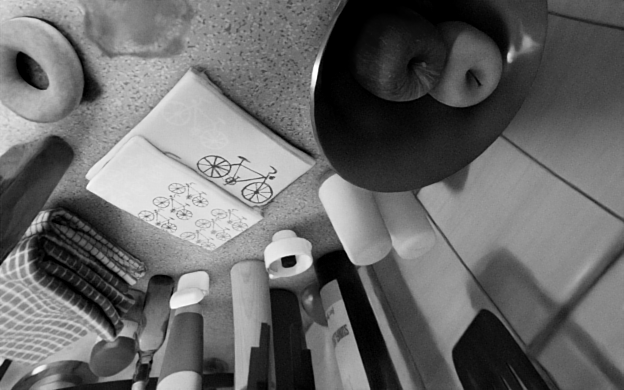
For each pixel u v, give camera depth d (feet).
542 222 0.588
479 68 0.619
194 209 0.867
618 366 0.482
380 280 0.988
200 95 0.769
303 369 0.408
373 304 0.963
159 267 0.993
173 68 0.787
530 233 0.602
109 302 0.762
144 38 0.758
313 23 0.804
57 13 0.714
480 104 0.732
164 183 0.823
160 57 0.774
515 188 0.670
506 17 0.683
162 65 0.781
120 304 0.797
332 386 1.010
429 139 0.756
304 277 1.117
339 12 0.501
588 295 0.512
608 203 0.511
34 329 0.729
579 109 0.588
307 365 0.413
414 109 0.821
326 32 0.511
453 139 0.725
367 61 0.594
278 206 0.958
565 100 0.623
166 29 0.758
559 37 0.686
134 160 0.783
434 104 0.812
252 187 0.886
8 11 0.694
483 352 0.537
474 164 0.841
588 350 0.506
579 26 0.638
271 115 0.857
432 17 0.827
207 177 0.870
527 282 0.584
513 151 0.719
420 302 0.795
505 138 0.770
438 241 0.834
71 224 0.847
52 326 0.749
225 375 1.154
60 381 1.117
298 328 0.466
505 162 0.730
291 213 0.976
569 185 0.569
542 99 0.686
